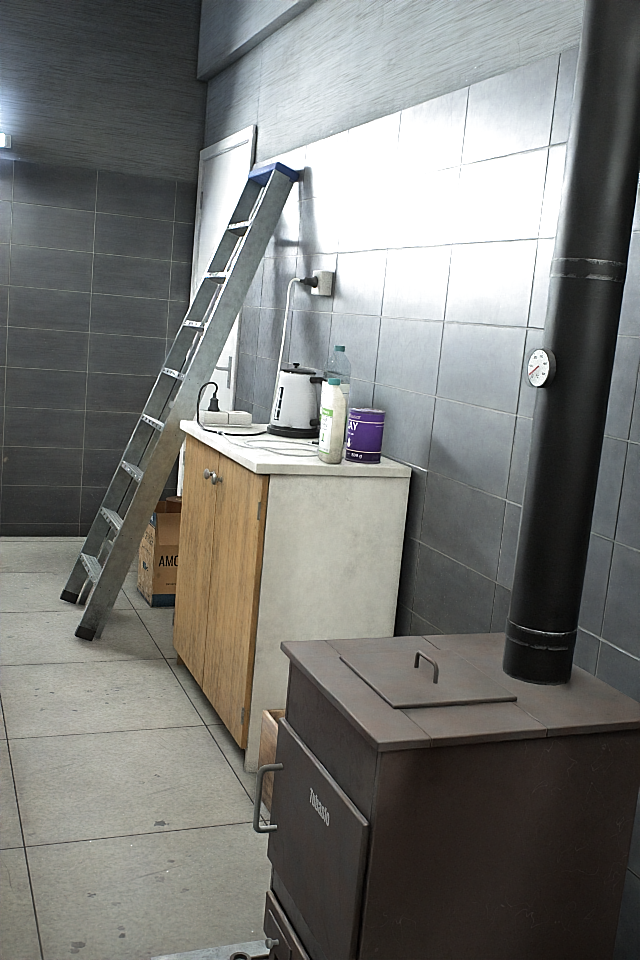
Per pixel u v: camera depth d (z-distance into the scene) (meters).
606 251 1.559
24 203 4.957
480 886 1.524
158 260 5.248
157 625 4.012
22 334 5.069
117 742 2.921
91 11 4.912
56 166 4.977
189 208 5.256
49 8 4.841
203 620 3.192
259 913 2.152
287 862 1.724
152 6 5.011
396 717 1.483
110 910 2.114
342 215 3.386
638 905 1.911
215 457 3.102
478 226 2.536
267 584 2.721
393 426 2.975
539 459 1.638
